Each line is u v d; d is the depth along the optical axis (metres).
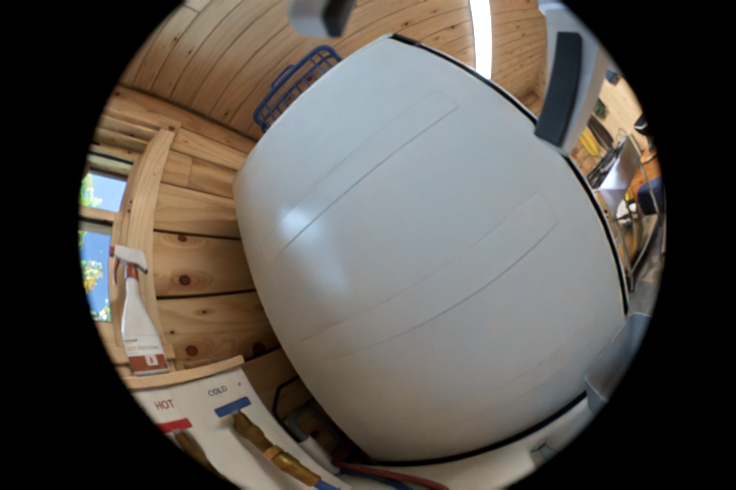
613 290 0.085
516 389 0.131
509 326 0.160
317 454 0.167
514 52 0.955
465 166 0.203
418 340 0.202
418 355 0.199
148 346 0.079
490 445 0.113
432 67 0.230
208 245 0.388
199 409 0.080
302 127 0.325
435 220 0.212
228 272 0.405
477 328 0.176
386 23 0.598
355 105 0.279
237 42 0.367
